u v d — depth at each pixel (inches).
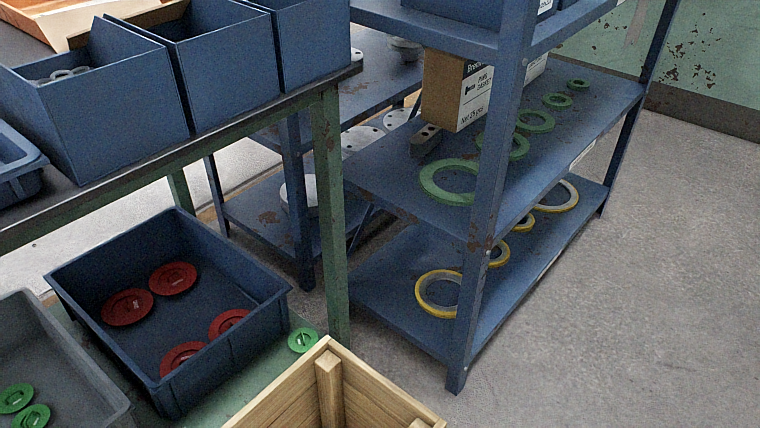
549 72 66.56
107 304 54.98
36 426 44.55
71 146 22.80
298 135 51.04
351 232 66.53
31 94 21.58
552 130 55.12
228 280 58.66
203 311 55.23
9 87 23.30
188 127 27.94
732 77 90.60
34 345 51.62
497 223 43.12
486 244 40.31
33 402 46.85
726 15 86.82
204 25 32.53
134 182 26.94
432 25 34.22
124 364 46.92
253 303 56.18
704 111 96.09
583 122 56.54
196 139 27.28
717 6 87.02
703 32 90.12
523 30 29.49
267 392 37.85
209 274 59.44
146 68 23.96
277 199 71.04
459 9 34.34
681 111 98.65
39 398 47.17
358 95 60.89
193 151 29.00
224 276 58.99
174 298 56.59
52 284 49.70
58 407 46.51
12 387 47.40
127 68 23.28
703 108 95.95
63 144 22.50
